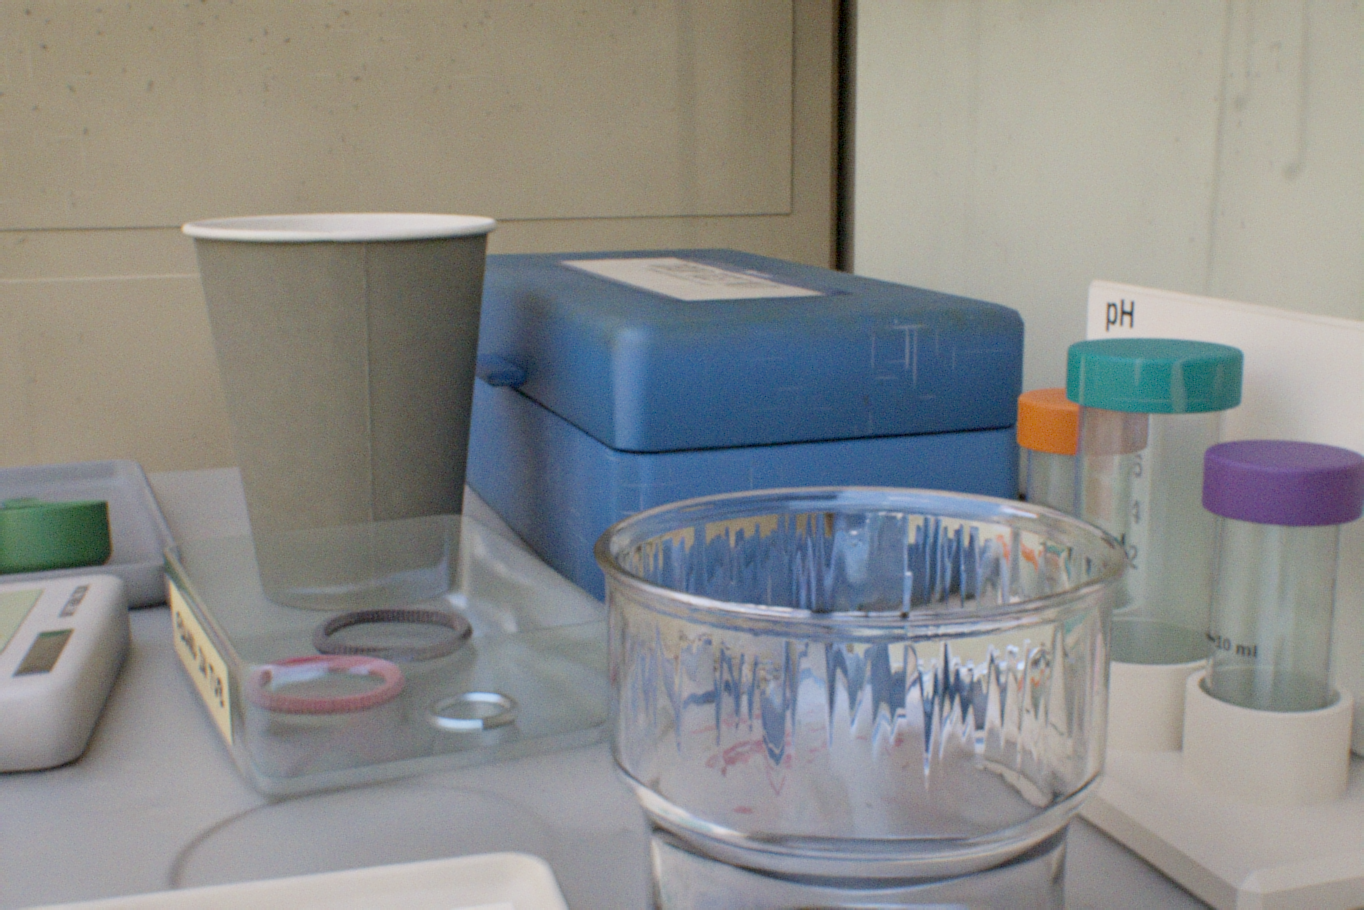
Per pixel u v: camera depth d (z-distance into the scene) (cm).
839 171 84.3
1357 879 30.2
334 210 74.6
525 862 30.5
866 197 75.8
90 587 44.9
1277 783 32.4
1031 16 61.5
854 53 81.6
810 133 81.6
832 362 46.9
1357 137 46.1
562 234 78.4
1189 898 31.3
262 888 29.4
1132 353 34.5
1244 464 31.6
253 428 48.6
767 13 79.6
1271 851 30.5
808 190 82.2
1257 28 49.7
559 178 77.7
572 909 30.9
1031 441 38.7
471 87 75.6
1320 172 47.6
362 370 47.4
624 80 77.9
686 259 65.4
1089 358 34.5
